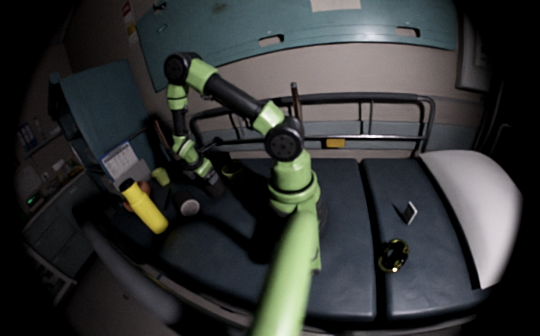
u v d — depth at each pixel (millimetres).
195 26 613
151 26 638
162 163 1211
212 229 511
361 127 720
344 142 737
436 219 331
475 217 215
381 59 525
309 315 264
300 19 506
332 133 790
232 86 277
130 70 835
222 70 773
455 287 173
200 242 473
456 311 137
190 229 525
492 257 130
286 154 301
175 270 407
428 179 459
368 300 248
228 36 620
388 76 556
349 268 323
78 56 914
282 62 675
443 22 282
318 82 685
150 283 121
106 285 929
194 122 904
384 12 377
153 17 600
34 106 702
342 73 625
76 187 1084
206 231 508
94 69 588
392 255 310
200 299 888
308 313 266
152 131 1102
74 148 964
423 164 528
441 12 261
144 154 1046
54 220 799
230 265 395
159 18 602
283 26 542
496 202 175
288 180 327
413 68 486
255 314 62
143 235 525
